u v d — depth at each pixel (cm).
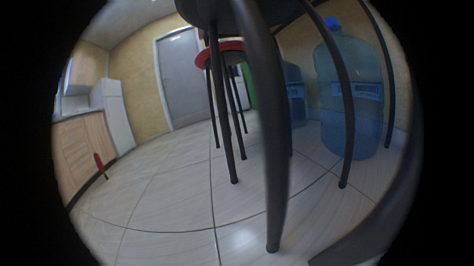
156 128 171.7
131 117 148.3
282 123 5.8
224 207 22.8
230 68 51.2
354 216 8.4
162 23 102.8
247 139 60.3
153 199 26.9
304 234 11.5
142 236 12.3
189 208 23.4
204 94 185.2
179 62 153.9
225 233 16.1
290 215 16.5
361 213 7.6
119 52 86.5
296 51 52.4
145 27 90.0
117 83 97.5
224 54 34.6
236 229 16.7
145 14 56.4
